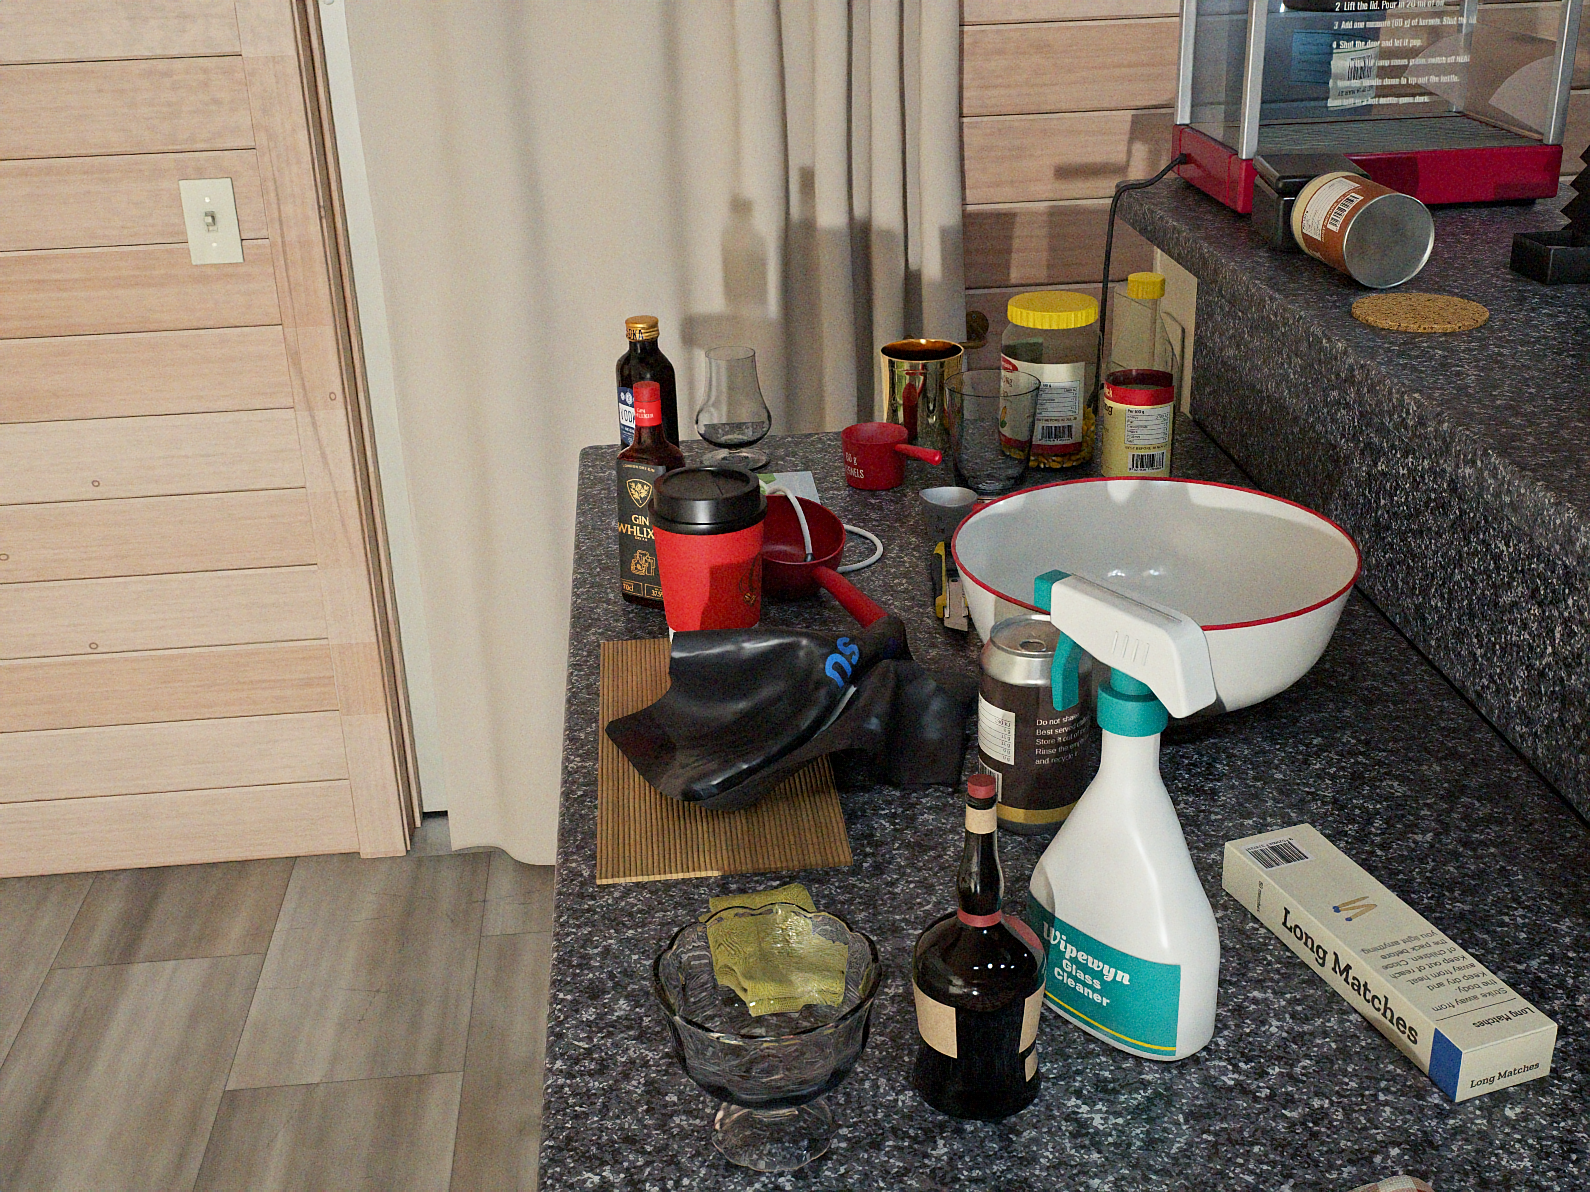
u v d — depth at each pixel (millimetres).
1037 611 1108
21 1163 2164
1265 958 943
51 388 2462
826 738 1072
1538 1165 794
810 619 1360
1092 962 866
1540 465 1051
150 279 2415
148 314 2434
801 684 1139
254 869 2765
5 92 2304
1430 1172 792
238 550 2580
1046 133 2447
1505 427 1116
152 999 2462
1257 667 1106
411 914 2637
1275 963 938
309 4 2351
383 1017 2409
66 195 2362
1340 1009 901
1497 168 1693
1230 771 1127
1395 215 1421
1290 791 1102
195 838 2760
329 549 2575
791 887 987
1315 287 1454
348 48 2412
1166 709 828
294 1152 2167
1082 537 1324
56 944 2593
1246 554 1293
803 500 1423
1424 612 1267
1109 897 853
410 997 2449
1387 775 1116
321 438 2509
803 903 973
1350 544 1195
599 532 1541
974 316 2535
